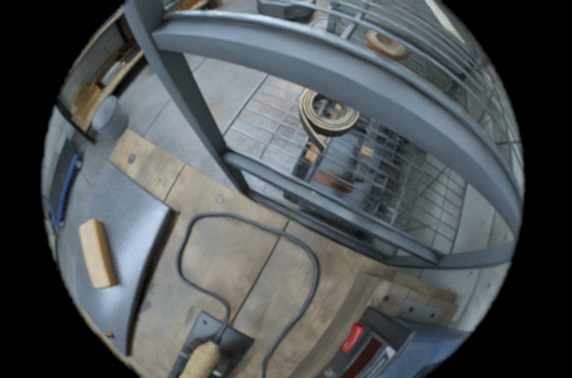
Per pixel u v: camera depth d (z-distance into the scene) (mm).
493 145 79
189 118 252
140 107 1358
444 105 88
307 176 349
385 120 108
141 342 227
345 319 214
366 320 165
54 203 981
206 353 179
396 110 96
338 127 342
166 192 299
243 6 1699
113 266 247
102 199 275
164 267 270
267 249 279
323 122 343
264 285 266
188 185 301
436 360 80
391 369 87
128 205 273
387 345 108
